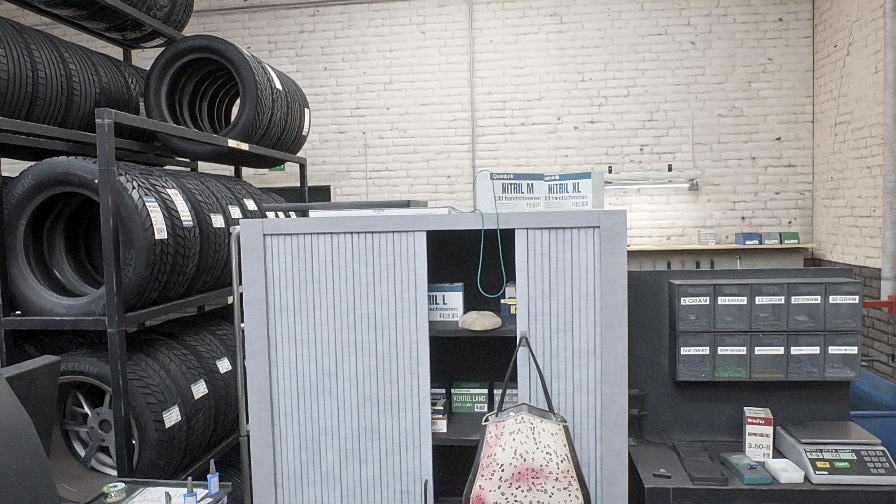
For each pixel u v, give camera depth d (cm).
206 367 265.0
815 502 182.9
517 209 201.0
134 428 220.3
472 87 476.7
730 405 223.5
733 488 185.6
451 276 234.0
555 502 175.7
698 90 463.3
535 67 477.1
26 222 222.5
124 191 214.5
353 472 201.4
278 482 204.7
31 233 238.8
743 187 463.6
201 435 251.2
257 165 370.2
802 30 451.4
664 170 470.2
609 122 472.9
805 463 189.1
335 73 496.2
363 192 499.6
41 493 127.2
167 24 379.6
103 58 319.1
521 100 479.9
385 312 196.5
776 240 443.1
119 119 212.0
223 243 270.9
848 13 401.3
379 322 197.0
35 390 183.2
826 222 438.3
